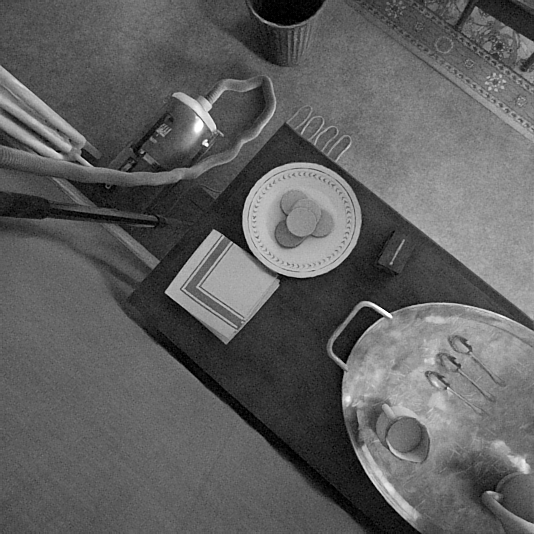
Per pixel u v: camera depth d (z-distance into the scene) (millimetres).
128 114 1709
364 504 705
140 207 1511
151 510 343
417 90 1672
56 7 1773
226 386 735
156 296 756
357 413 718
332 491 762
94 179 1033
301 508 584
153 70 1725
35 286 568
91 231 1234
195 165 1502
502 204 1611
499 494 636
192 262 748
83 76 1735
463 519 694
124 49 1740
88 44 1749
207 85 1709
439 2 1700
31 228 797
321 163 771
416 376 721
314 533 543
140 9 1757
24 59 1753
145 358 642
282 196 760
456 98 1662
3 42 1765
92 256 968
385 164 1645
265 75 1671
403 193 1630
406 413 654
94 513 295
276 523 488
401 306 737
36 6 1777
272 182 756
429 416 713
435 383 714
